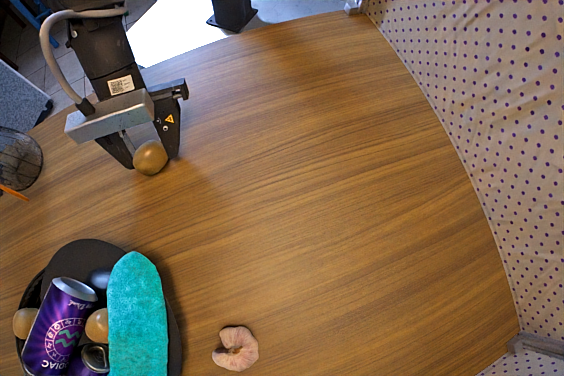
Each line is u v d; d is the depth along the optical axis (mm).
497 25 191
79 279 289
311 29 379
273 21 479
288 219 334
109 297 255
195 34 476
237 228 333
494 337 306
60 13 130
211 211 336
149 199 340
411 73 364
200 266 327
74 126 203
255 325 316
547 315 250
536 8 139
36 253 330
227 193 340
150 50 472
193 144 350
